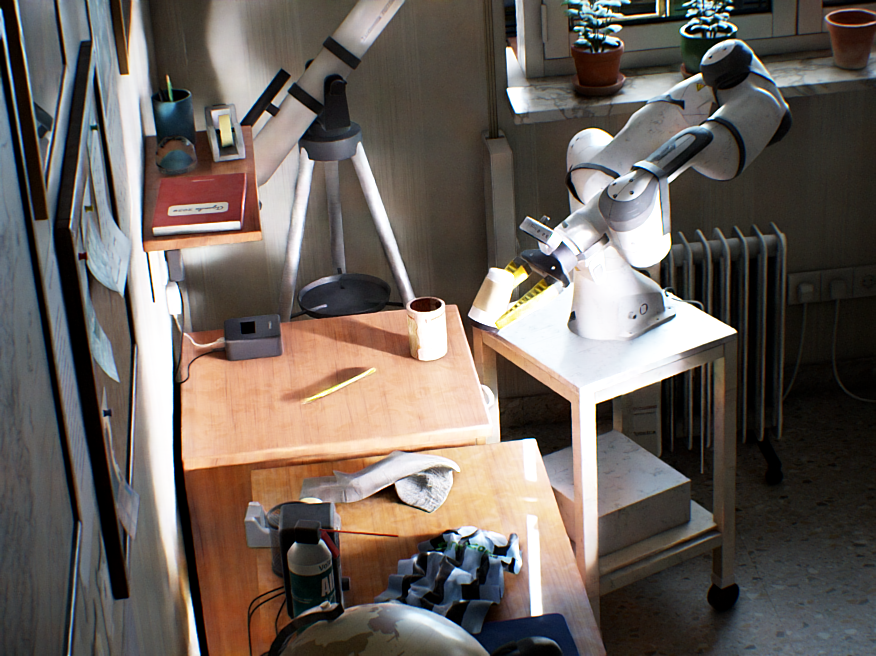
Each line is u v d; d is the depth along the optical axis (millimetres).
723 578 4109
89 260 2127
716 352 3850
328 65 3995
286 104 4015
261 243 4628
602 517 3938
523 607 2984
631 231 3378
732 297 4507
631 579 3962
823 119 4649
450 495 3287
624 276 3837
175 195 3347
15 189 1565
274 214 4599
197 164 3517
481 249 4700
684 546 4021
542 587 3028
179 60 4405
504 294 3423
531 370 3842
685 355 3806
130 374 2553
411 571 3042
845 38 4445
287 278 4143
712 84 3578
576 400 3717
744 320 4436
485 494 3282
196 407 3577
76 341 1985
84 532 1906
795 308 4871
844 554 4317
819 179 4718
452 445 3474
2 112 1531
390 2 3984
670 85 4470
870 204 4764
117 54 3113
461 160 4591
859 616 4108
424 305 3701
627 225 3362
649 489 4012
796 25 4589
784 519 4459
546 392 4898
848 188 4738
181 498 3560
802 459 4688
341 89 3964
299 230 4112
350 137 4047
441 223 4658
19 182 1594
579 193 3699
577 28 4400
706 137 3431
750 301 4517
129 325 2620
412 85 4494
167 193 3357
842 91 4442
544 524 3188
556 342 3865
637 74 4548
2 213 1472
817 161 4696
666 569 4311
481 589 2986
